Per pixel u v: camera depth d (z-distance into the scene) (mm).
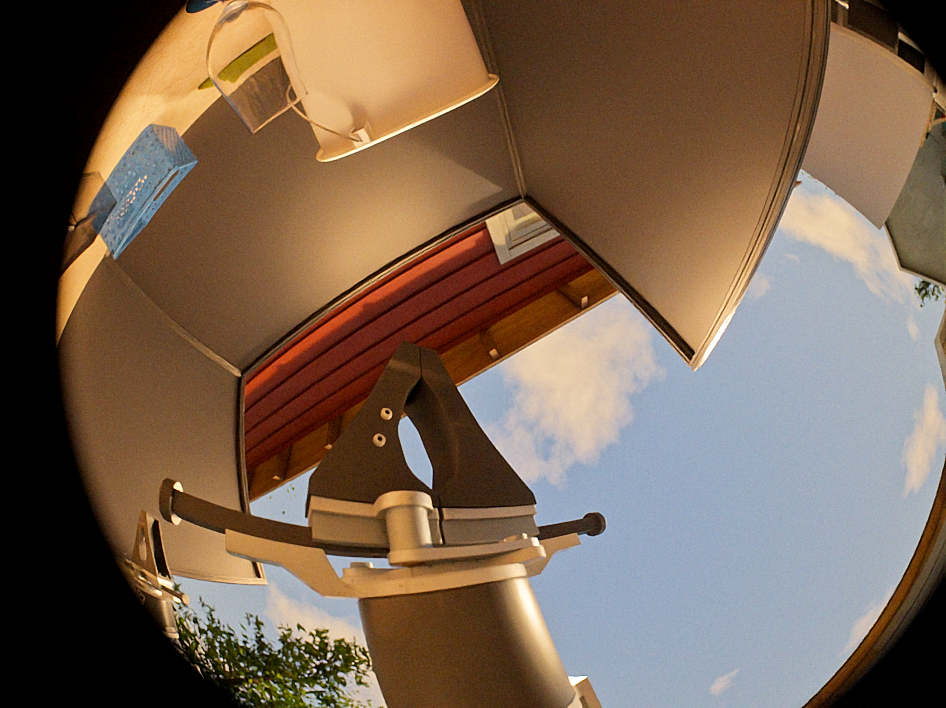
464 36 234
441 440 119
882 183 797
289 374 1275
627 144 451
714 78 233
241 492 573
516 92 644
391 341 1521
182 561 207
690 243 458
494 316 1829
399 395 110
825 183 1217
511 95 675
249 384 1129
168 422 397
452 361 1909
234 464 609
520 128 757
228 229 534
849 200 1100
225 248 558
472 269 1472
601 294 1905
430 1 173
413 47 200
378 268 941
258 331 798
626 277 725
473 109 716
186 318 563
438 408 123
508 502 103
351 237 809
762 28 134
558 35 383
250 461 1481
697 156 340
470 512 91
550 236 1547
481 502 96
